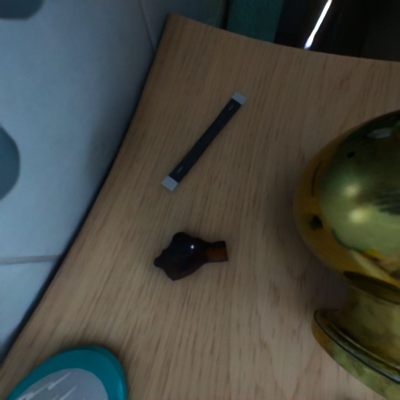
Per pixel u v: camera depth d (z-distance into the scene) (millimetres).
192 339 154
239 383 150
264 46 216
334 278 166
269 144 192
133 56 189
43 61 120
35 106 120
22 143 119
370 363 115
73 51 135
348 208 100
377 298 121
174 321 157
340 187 104
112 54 165
